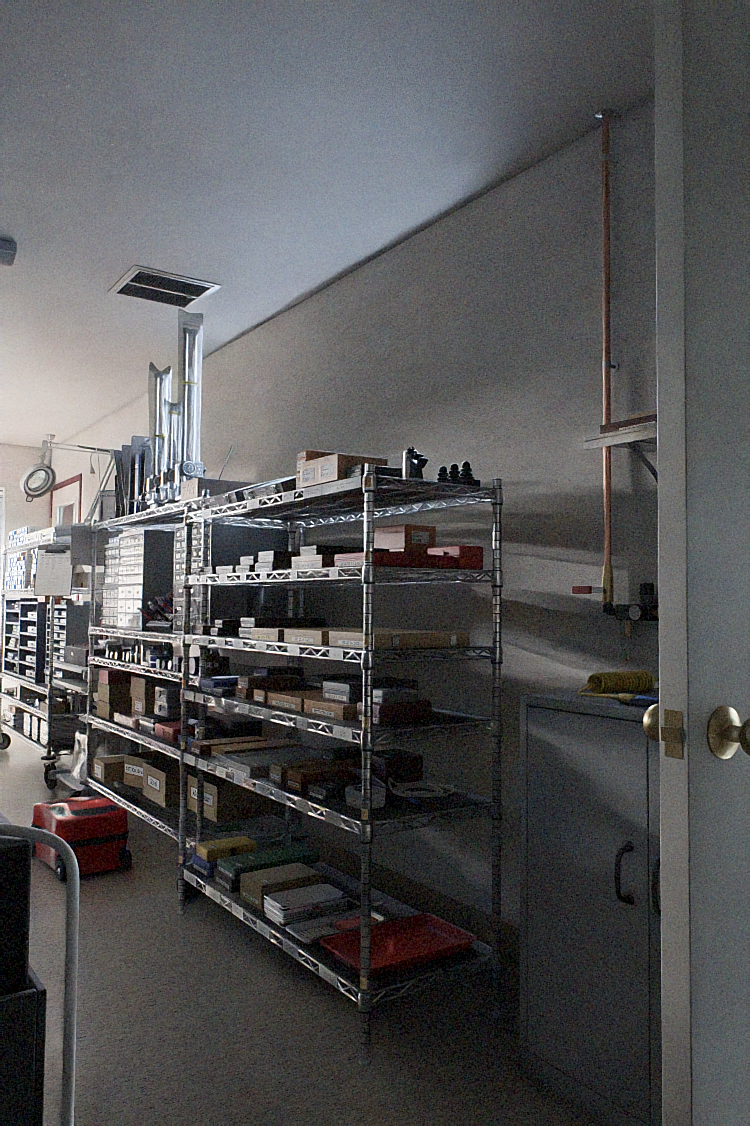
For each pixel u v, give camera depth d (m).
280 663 4.035
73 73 2.275
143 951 2.715
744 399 1.108
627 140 2.419
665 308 1.074
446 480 2.400
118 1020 2.266
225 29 2.095
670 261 1.070
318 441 3.809
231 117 2.475
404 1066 2.053
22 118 2.489
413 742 3.154
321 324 3.822
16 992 0.527
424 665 3.114
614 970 1.804
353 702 2.349
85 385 5.556
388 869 3.253
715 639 1.058
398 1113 1.863
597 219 2.501
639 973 1.751
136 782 4.230
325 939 2.306
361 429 3.519
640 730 1.770
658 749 1.732
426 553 2.569
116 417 6.275
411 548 2.538
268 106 2.418
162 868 3.564
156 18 2.058
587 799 1.881
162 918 3.000
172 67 2.246
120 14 2.045
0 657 6.407
